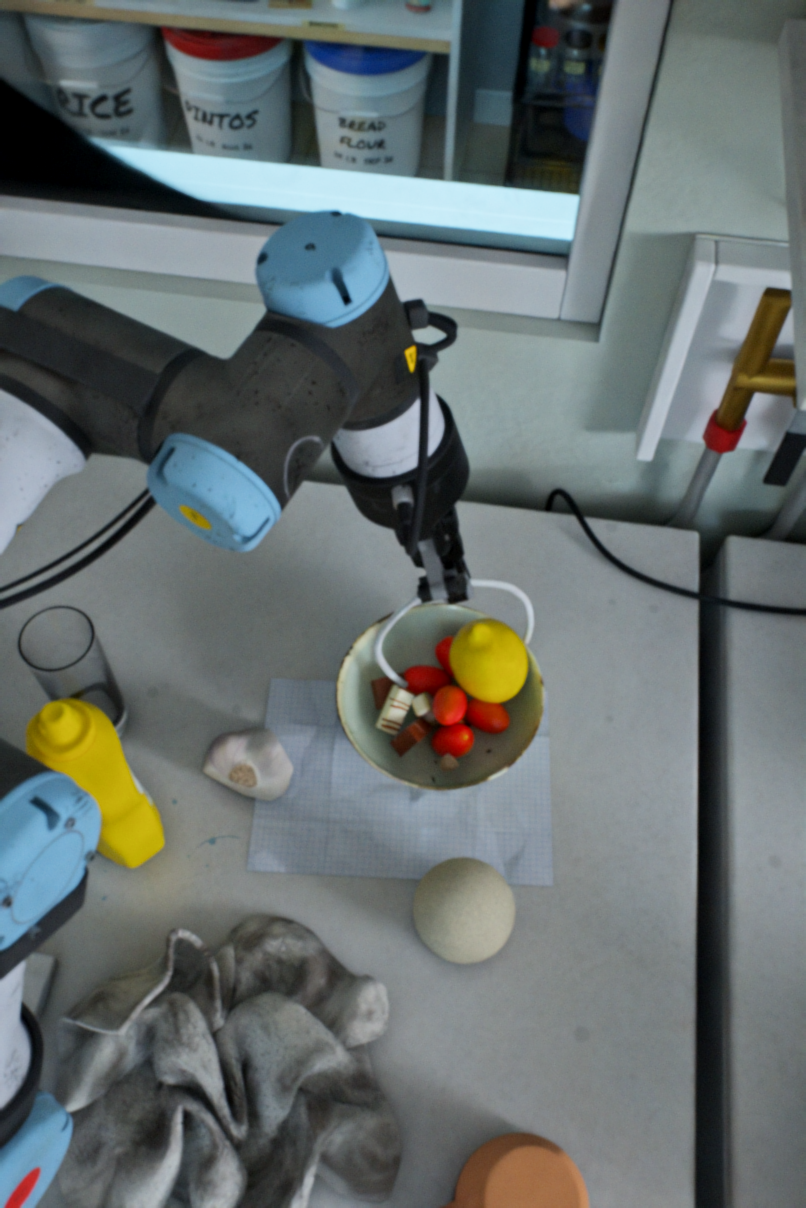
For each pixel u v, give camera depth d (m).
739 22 0.649
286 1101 0.696
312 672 0.921
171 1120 0.688
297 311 0.502
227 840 0.841
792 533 1.053
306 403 0.497
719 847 0.872
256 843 0.839
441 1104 0.742
